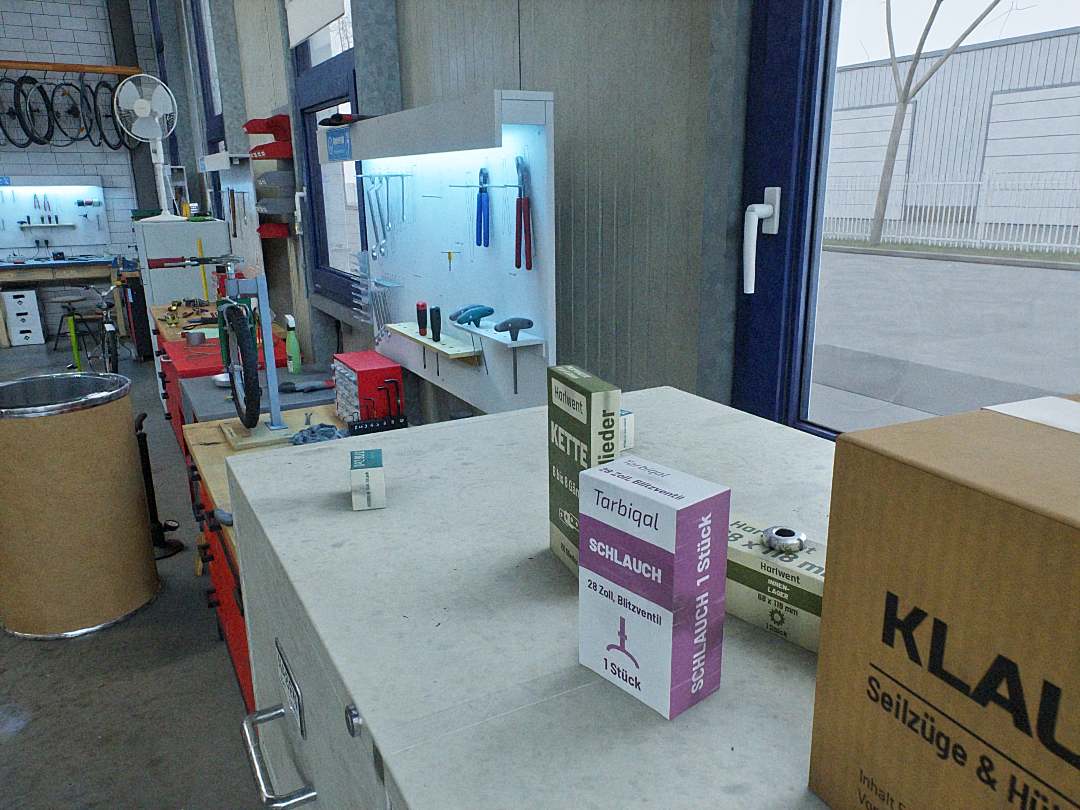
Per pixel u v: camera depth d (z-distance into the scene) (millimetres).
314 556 651
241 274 5507
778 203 1214
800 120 1173
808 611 504
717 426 969
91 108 9119
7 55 8676
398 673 495
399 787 404
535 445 912
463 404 2796
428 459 872
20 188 8963
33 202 9045
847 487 347
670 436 935
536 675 490
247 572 863
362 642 529
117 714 2672
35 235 9121
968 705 304
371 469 732
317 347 4065
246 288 2631
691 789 398
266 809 642
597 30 1794
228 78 5370
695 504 421
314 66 3442
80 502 3048
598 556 467
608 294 1901
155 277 5614
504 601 576
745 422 983
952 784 316
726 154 1292
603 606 472
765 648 514
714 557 442
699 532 428
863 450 336
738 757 419
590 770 411
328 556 651
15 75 8744
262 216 5495
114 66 8765
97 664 2951
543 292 1820
